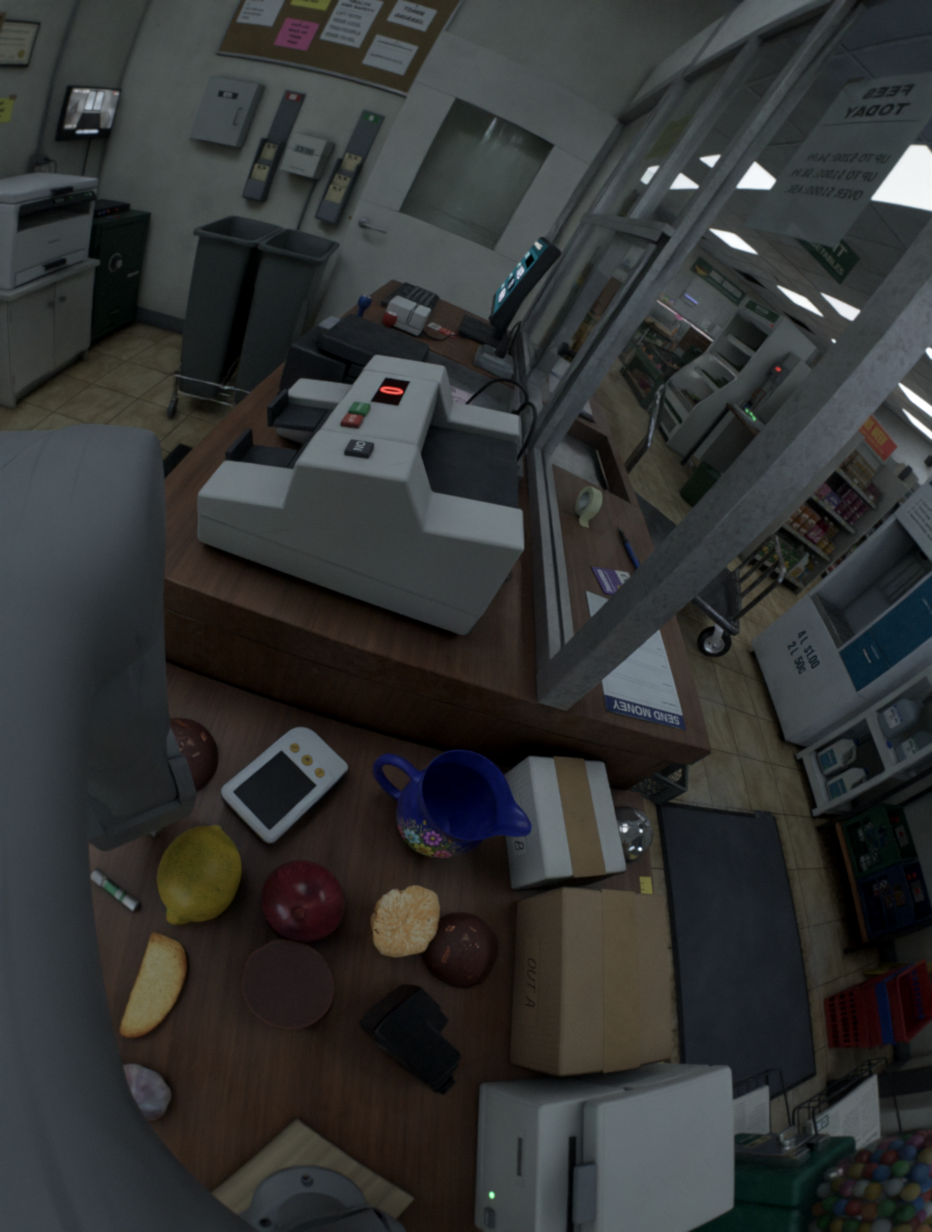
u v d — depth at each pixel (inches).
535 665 21.83
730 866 67.19
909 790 80.04
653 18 41.26
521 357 51.07
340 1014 13.70
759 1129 22.40
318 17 41.08
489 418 23.54
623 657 18.00
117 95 41.84
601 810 21.71
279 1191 7.30
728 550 14.01
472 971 16.13
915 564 86.19
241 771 17.10
